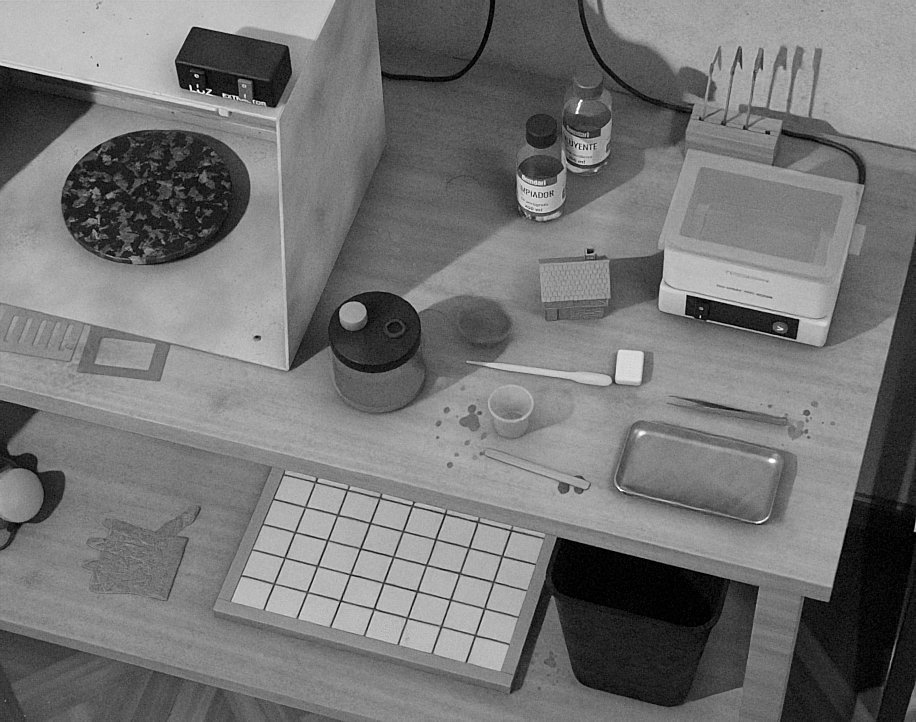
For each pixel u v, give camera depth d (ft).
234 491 9.770
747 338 7.666
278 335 7.711
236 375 7.631
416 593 9.367
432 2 8.377
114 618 9.407
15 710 9.821
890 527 10.177
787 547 7.166
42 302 7.825
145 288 7.849
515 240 7.952
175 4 7.177
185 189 8.023
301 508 9.638
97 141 8.268
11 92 8.428
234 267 7.895
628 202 8.042
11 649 10.003
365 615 9.315
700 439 7.394
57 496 9.779
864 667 9.835
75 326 7.775
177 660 9.280
